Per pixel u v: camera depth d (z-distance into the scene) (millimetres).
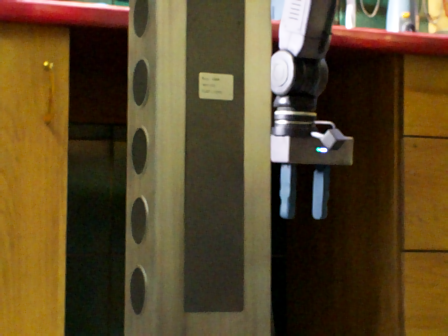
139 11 1525
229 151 1491
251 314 1490
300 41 1763
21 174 2133
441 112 2475
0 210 2114
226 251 1480
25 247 2126
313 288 2777
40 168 2146
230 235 1484
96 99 2751
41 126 2152
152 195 1456
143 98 1499
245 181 1500
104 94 2759
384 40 2398
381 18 3089
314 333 2764
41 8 2135
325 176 1832
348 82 2650
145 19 1503
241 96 1504
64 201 2159
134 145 1524
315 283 2768
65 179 2162
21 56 2148
